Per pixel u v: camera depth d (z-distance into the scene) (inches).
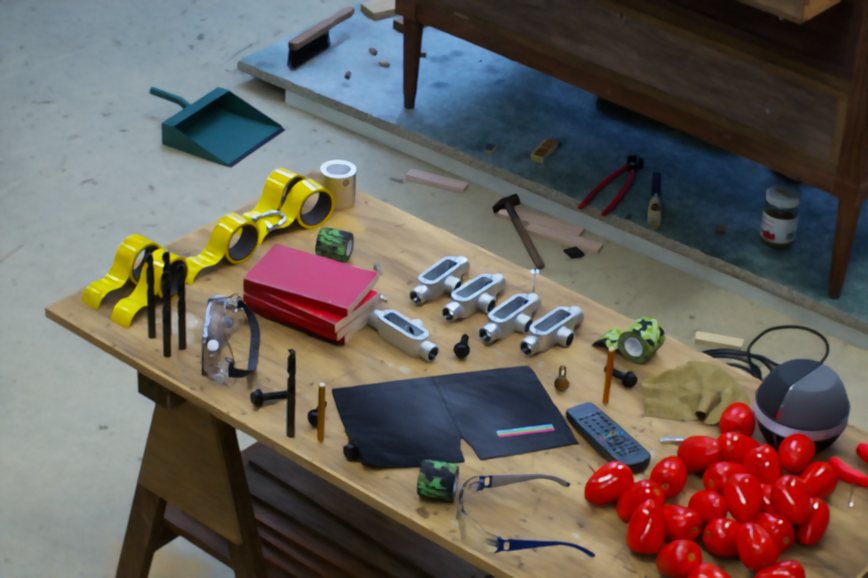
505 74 211.70
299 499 138.63
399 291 130.26
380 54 214.14
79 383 167.21
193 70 215.10
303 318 124.75
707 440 114.49
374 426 117.91
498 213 192.55
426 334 123.94
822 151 172.53
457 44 217.05
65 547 149.85
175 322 126.05
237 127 204.93
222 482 126.39
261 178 196.71
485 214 193.13
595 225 190.72
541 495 113.59
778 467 113.83
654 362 125.03
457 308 127.24
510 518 111.77
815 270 182.54
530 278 132.33
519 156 197.20
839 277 177.19
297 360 123.32
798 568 106.20
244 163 198.99
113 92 210.15
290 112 208.22
